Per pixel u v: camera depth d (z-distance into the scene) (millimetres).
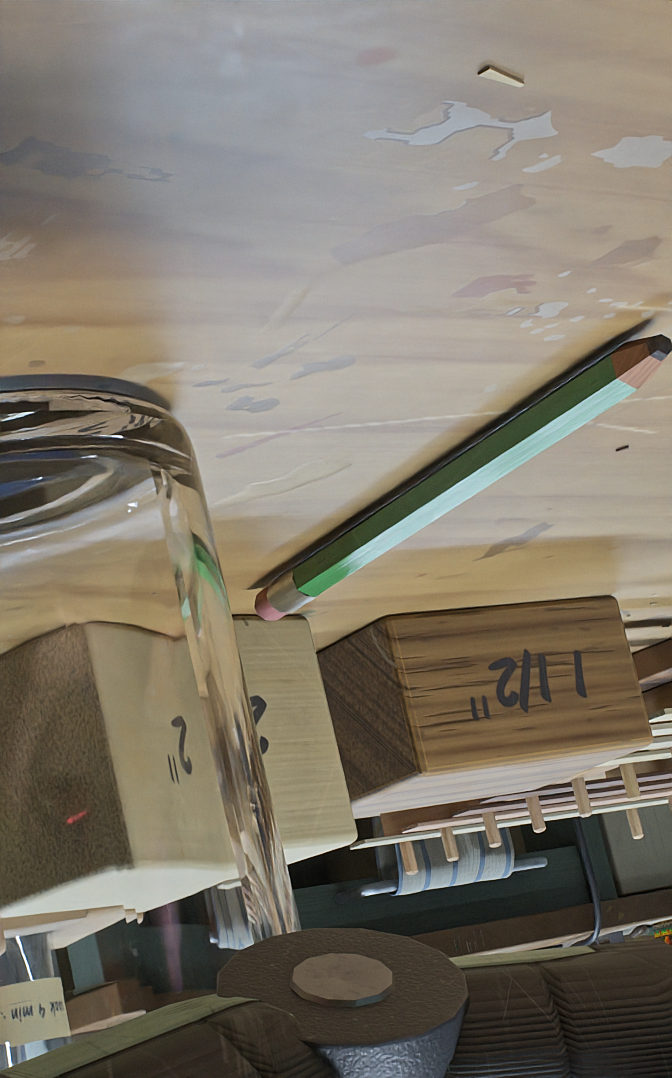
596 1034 187
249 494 385
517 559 486
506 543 468
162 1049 176
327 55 228
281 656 480
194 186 253
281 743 471
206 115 235
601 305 327
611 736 534
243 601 466
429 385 347
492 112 251
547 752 523
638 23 237
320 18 220
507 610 530
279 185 258
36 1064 175
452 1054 184
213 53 222
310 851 476
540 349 342
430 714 509
